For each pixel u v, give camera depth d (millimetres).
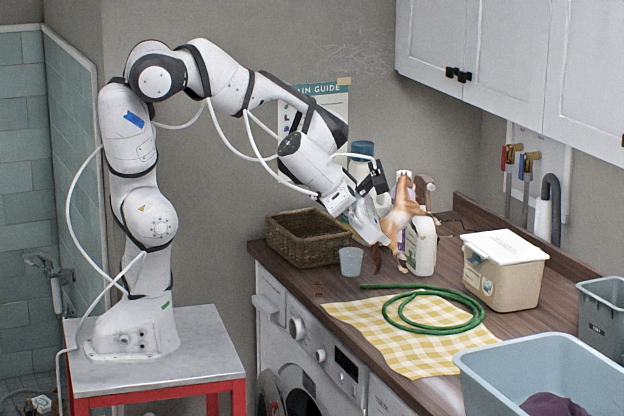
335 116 2530
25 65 3611
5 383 3875
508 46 2660
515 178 3285
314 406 3361
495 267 2709
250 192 3183
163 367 2542
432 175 3412
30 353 3916
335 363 2769
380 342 2590
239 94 2434
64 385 3863
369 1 3153
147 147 2454
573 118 2461
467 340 2602
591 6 2355
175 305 3196
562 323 2693
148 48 2390
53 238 3823
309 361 2947
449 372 2450
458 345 2578
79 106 3213
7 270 3792
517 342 2302
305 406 3220
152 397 2485
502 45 2683
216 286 3230
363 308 2771
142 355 2578
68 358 2590
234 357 2590
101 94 2416
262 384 2986
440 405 2316
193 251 3167
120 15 2883
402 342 2592
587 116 2415
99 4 2865
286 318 3061
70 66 3259
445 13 2909
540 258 2720
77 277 3589
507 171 3230
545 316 2731
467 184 3473
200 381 2502
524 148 3222
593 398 2255
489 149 3403
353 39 3168
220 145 3103
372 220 2485
